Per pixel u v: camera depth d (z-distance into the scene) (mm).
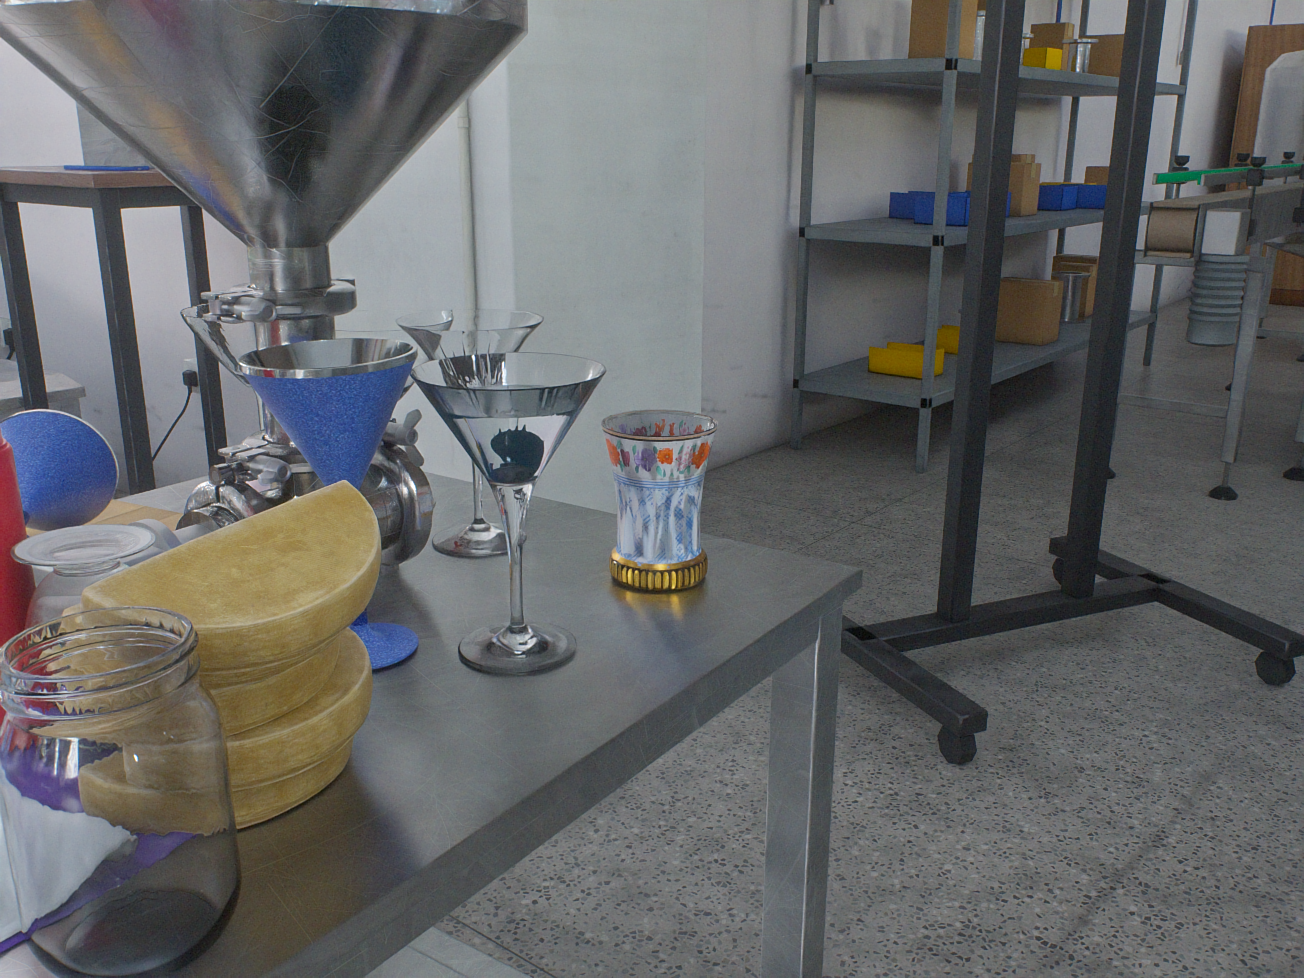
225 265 2899
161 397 3239
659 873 1711
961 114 4700
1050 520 3293
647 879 1697
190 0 564
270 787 550
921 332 4784
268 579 506
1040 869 1725
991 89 2037
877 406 4599
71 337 3486
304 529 540
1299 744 2085
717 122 3450
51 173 2219
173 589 491
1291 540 3141
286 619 491
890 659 2157
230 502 734
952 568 2294
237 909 492
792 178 3820
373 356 724
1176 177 3317
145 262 3129
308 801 572
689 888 1677
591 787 641
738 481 3647
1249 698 2255
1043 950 1554
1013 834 1811
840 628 893
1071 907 1641
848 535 3160
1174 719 2172
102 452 922
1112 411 2341
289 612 492
